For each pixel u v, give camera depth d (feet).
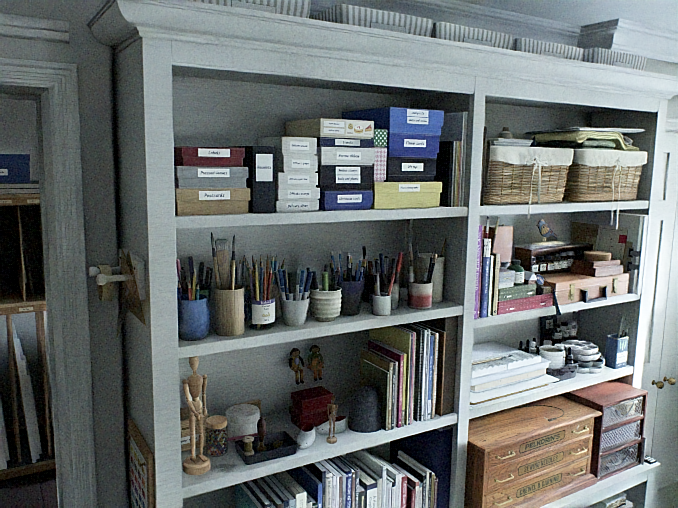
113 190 4.900
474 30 5.767
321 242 6.199
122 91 4.708
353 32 4.687
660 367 9.566
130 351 5.068
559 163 6.501
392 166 5.407
